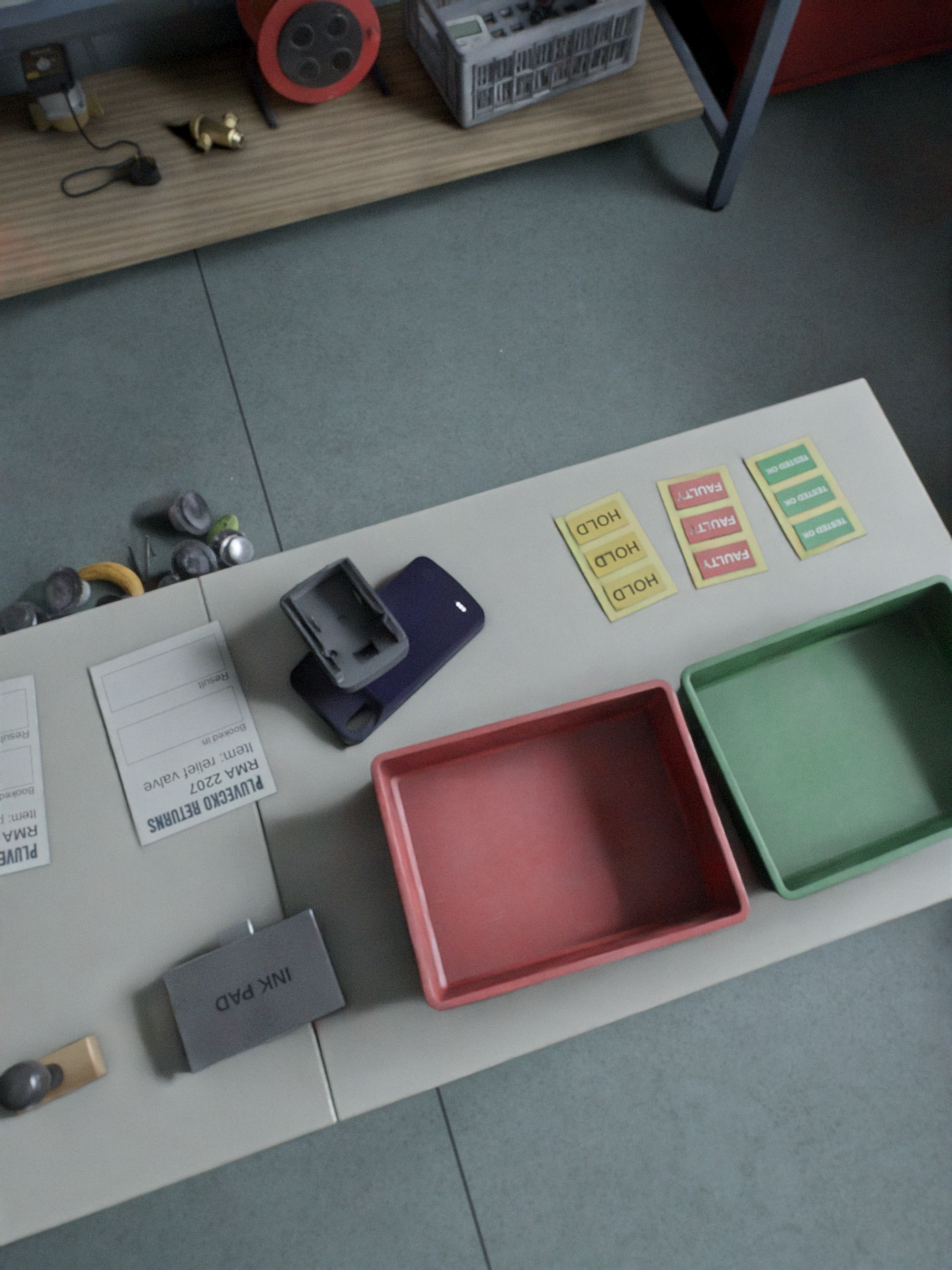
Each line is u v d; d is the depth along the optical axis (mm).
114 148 1822
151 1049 629
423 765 682
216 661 715
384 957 649
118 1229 1375
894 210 1977
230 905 659
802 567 743
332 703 695
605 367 1851
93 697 708
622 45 1879
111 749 695
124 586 1660
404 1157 1406
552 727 683
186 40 1904
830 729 697
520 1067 1446
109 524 1739
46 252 1742
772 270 1927
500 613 730
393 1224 1378
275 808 681
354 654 692
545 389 1835
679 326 1883
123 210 1773
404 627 709
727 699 704
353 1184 1394
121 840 674
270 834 675
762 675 710
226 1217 1380
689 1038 1460
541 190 1992
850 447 778
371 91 1870
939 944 1505
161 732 697
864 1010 1473
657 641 723
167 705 704
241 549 1652
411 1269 1360
